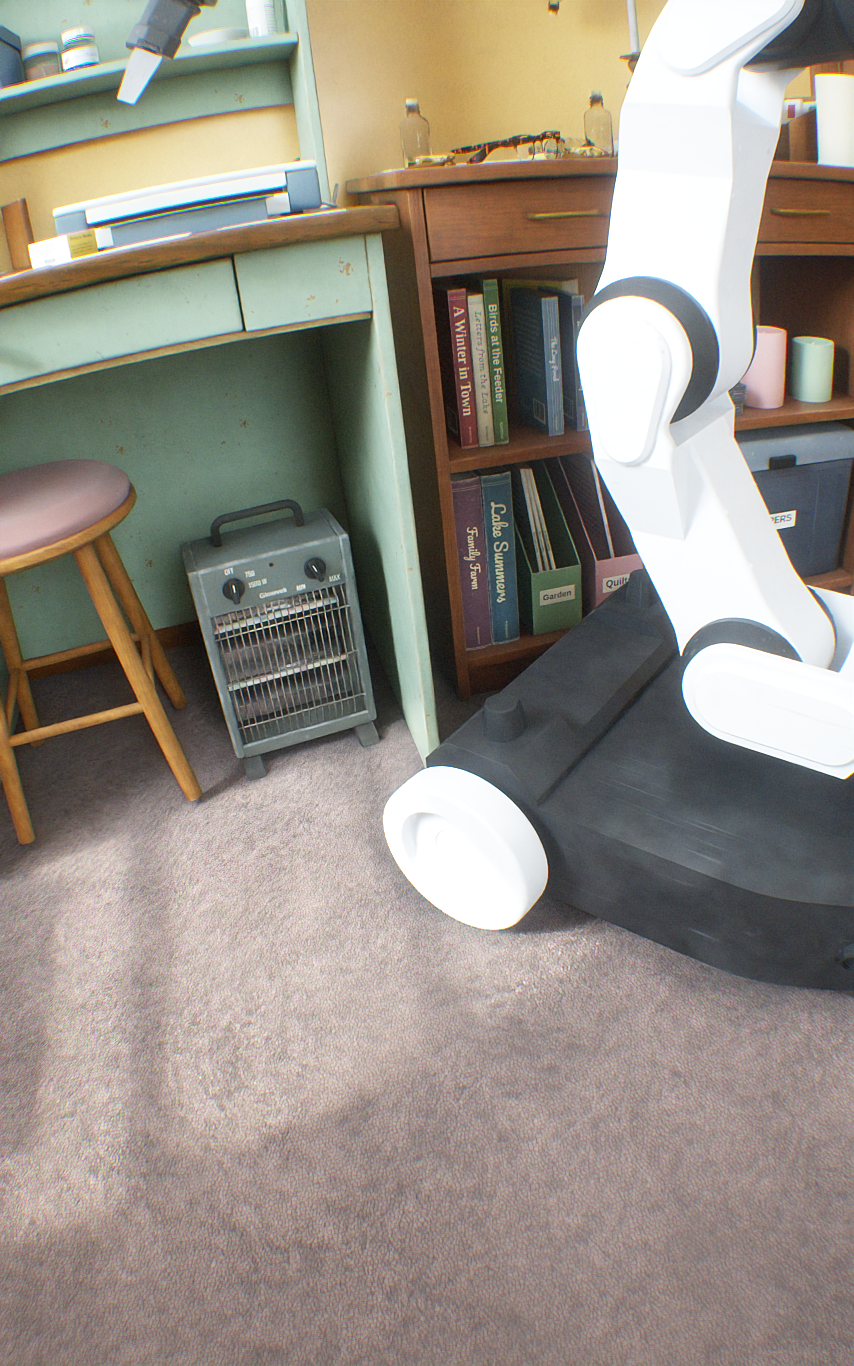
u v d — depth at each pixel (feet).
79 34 3.064
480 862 3.043
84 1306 1.992
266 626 3.824
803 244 3.600
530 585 4.374
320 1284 2.065
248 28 3.528
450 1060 2.707
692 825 2.753
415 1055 2.738
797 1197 2.097
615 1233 2.112
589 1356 1.804
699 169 2.029
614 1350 1.808
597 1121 2.443
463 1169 2.357
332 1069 2.717
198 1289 2.056
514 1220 2.193
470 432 3.900
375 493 3.703
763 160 2.126
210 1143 2.493
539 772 2.969
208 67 3.501
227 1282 2.076
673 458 2.449
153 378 4.323
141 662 3.648
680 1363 1.741
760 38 1.653
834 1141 2.225
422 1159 2.400
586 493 4.462
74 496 3.245
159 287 2.580
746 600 2.651
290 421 4.640
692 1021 2.709
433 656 4.916
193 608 5.075
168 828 3.866
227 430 4.577
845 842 2.580
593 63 4.082
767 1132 2.304
